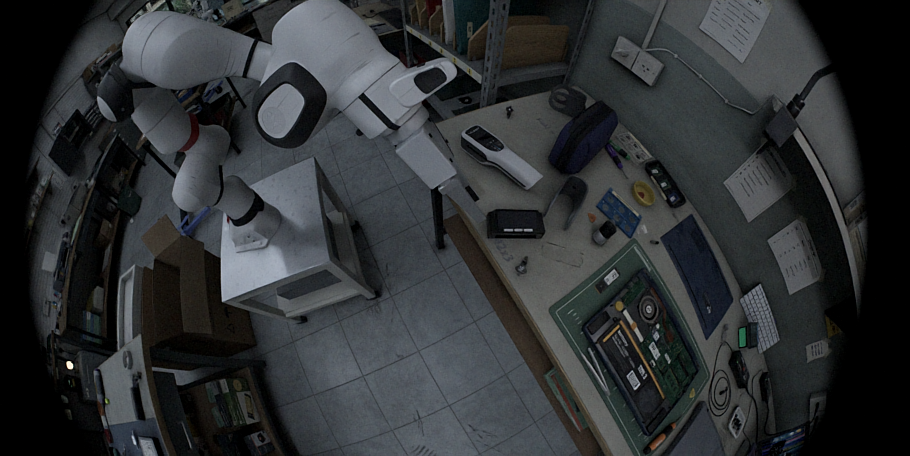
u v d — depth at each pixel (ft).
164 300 2.364
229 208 1.786
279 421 2.928
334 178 5.076
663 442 0.954
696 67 1.184
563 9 2.089
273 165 5.346
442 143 1.008
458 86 4.024
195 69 0.579
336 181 5.038
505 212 1.652
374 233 4.498
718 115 1.214
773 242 0.964
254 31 7.707
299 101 0.677
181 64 0.496
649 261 1.601
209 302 2.778
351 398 3.244
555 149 1.797
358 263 3.539
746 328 1.125
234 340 2.973
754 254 1.220
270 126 0.727
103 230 3.330
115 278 3.719
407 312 3.886
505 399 3.254
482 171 1.967
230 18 6.184
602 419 1.136
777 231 0.912
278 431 2.836
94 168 3.050
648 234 1.714
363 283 3.327
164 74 0.460
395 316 3.856
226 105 5.556
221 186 1.566
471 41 2.227
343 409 3.151
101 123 3.345
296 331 3.685
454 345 3.655
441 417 3.148
